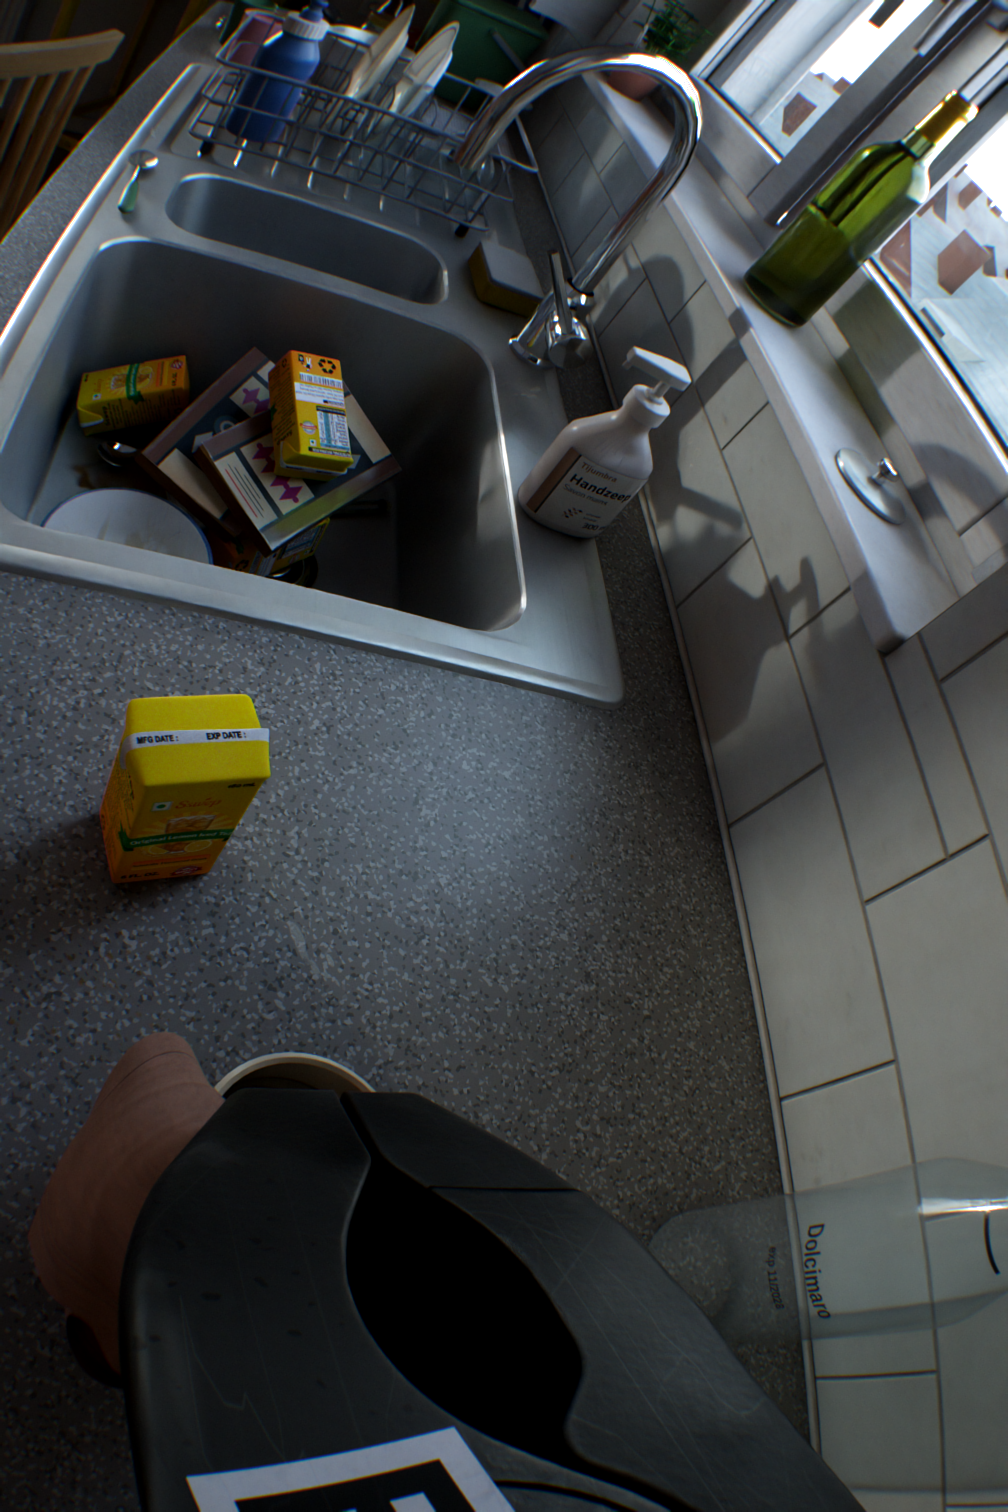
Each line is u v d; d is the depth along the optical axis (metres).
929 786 0.494
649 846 0.600
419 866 0.503
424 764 0.539
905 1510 0.347
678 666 0.711
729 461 0.707
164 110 0.788
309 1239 0.089
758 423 0.680
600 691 0.643
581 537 0.719
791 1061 0.545
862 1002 0.507
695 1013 0.551
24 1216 0.309
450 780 0.543
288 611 0.537
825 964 0.539
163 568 0.506
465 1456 0.061
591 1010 0.514
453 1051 0.458
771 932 0.587
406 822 0.513
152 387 0.729
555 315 0.779
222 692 0.491
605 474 0.657
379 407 0.864
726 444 0.714
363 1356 0.072
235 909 0.436
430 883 0.502
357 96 0.818
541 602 0.660
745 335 0.692
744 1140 0.521
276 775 0.484
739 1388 0.074
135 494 0.671
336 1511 0.052
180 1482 0.051
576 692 0.630
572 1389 0.076
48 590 0.461
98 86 2.063
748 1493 0.059
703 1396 0.073
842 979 0.524
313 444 0.691
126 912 0.405
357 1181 0.105
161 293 0.705
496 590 0.690
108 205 0.651
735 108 0.981
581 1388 0.073
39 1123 0.334
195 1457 0.054
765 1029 0.567
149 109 0.782
